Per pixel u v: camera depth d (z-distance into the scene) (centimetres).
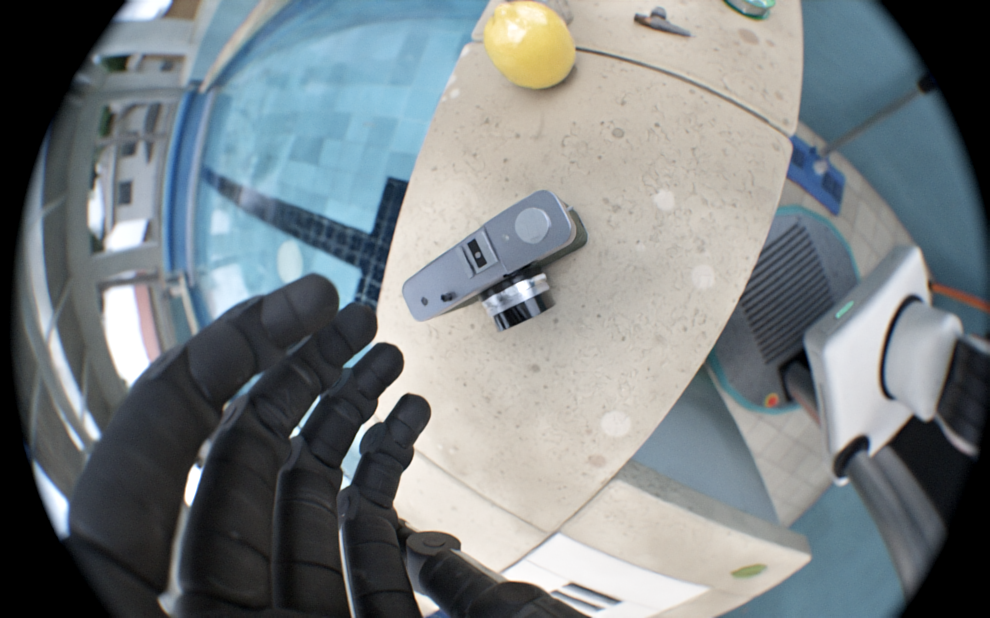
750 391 61.1
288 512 5.6
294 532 5.1
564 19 13.4
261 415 6.2
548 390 22.6
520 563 30.5
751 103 10.8
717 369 65.0
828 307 44.8
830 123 34.0
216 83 103.8
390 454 11.4
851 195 43.4
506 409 24.7
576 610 5.0
